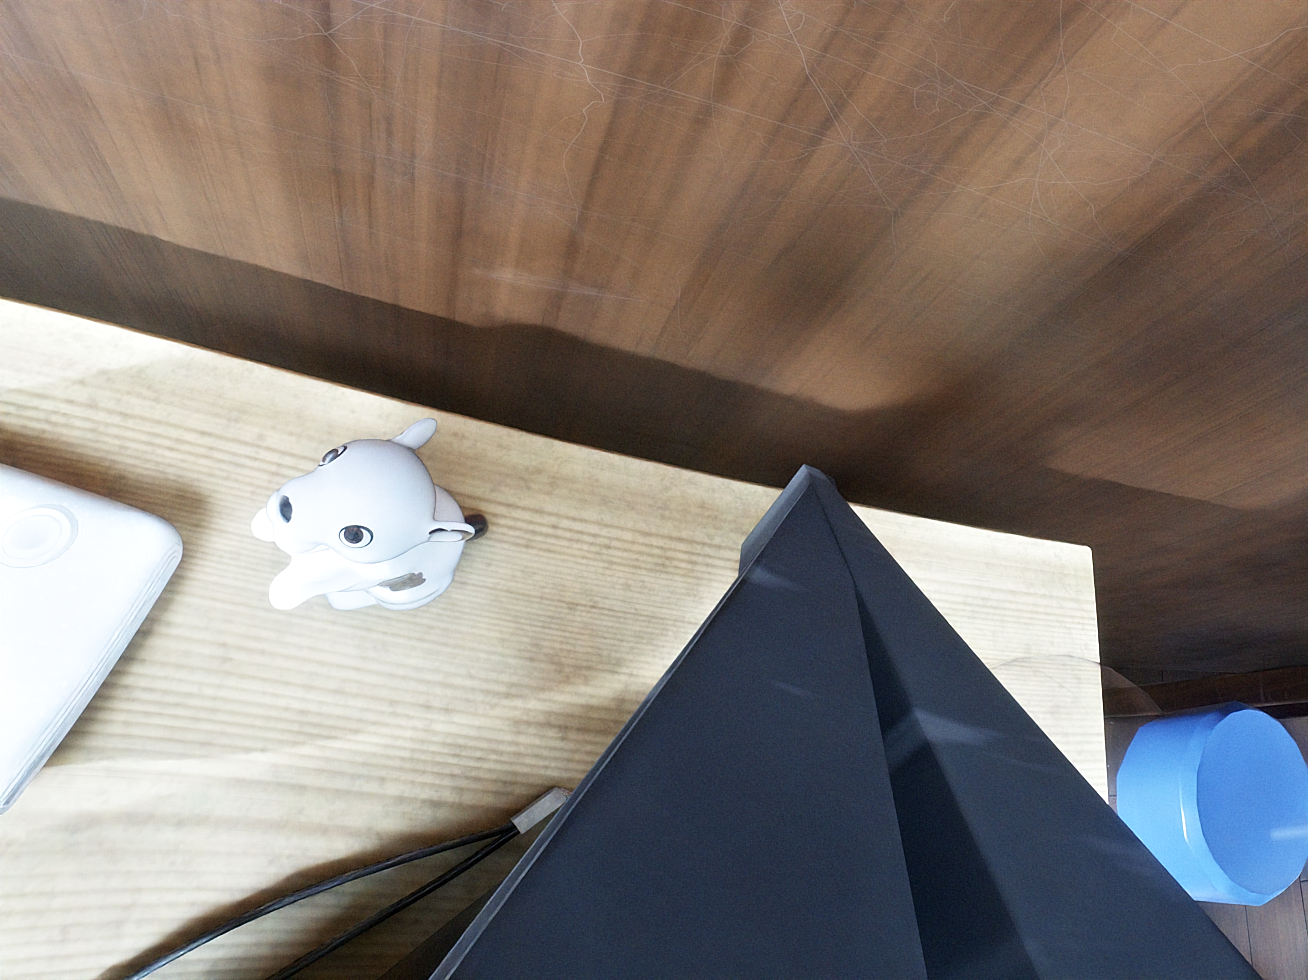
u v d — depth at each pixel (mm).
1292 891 947
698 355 332
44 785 178
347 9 188
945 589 335
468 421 281
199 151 232
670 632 277
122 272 295
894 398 357
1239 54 193
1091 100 210
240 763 198
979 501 464
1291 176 229
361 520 177
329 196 251
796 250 270
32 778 170
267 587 224
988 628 334
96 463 216
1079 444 394
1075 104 211
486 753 230
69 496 186
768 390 355
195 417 236
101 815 180
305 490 173
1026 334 309
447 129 225
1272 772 113
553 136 227
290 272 290
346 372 361
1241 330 302
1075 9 186
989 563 351
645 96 214
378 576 204
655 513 297
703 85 210
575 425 397
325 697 217
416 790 216
